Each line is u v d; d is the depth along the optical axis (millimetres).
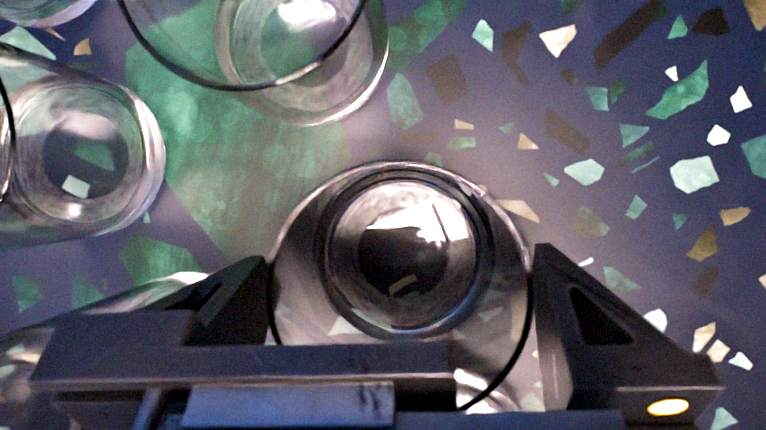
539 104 233
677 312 233
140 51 245
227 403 94
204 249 247
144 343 103
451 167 237
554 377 129
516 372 239
